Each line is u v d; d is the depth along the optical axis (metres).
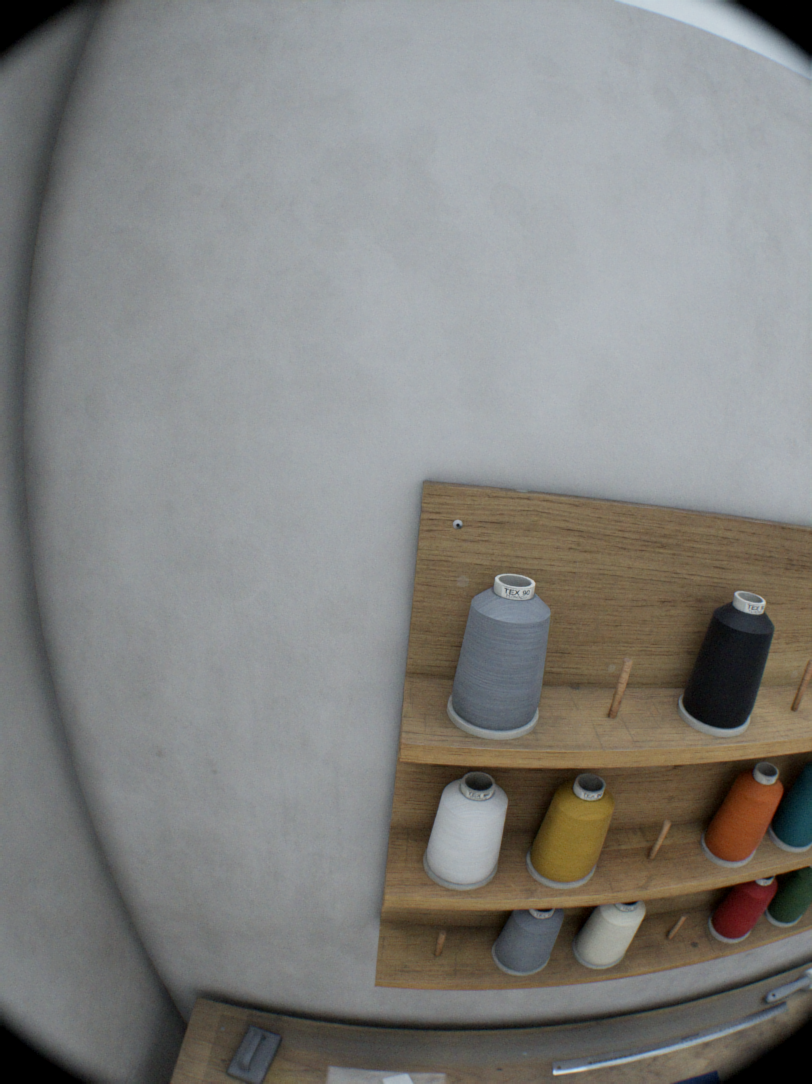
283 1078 0.574
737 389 0.429
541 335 0.427
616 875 0.479
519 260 0.410
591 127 0.370
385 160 0.389
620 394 0.437
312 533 0.480
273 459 0.464
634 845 0.521
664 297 0.411
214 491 0.473
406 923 0.606
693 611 0.471
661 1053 0.594
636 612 0.473
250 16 0.339
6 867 0.400
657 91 0.350
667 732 0.422
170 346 0.438
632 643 0.482
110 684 0.536
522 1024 0.734
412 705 0.453
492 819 0.451
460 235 0.407
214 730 0.544
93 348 0.439
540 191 0.392
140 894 0.647
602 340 0.425
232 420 0.455
